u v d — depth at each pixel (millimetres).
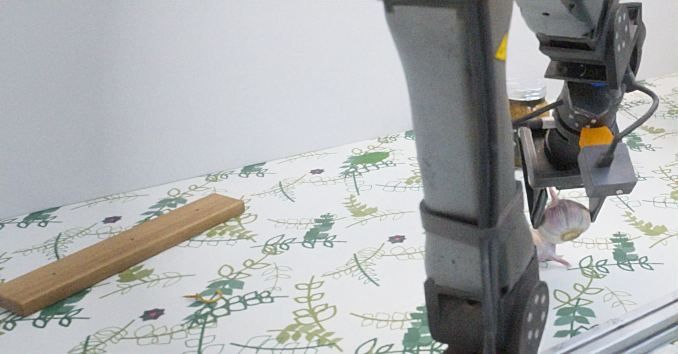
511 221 462
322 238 924
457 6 385
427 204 461
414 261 870
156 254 882
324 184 1084
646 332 697
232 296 797
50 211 995
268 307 777
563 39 595
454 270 469
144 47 1025
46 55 958
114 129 1026
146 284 819
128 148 1043
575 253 890
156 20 1026
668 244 912
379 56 1243
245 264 862
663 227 956
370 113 1258
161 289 810
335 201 1028
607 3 609
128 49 1014
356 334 732
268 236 929
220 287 814
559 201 799
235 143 1132
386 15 404
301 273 843
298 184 1084
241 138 1136
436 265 473
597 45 596
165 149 1073
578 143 698
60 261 831
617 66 624
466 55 400
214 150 1115
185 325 746
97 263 827
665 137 1283
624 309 776
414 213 993
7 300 761
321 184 1084
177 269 851
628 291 809
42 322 750
